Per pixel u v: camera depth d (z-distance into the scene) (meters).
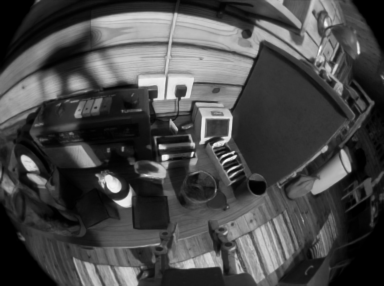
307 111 0.288
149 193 0.329
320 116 0.247
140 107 0.257
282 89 0.363
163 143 0.438
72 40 0.184
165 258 0.084
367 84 0.637
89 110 0.211
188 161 0.386
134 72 0.358
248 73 0.500
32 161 0.155
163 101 0.487
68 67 0.235
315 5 0.197
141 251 0.640
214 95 0.546
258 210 1.029
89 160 0.283
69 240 0.146
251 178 0.356
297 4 0.125
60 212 0.132
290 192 1.101
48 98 0.251
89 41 0.219
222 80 0.495
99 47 0.251
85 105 0.217
